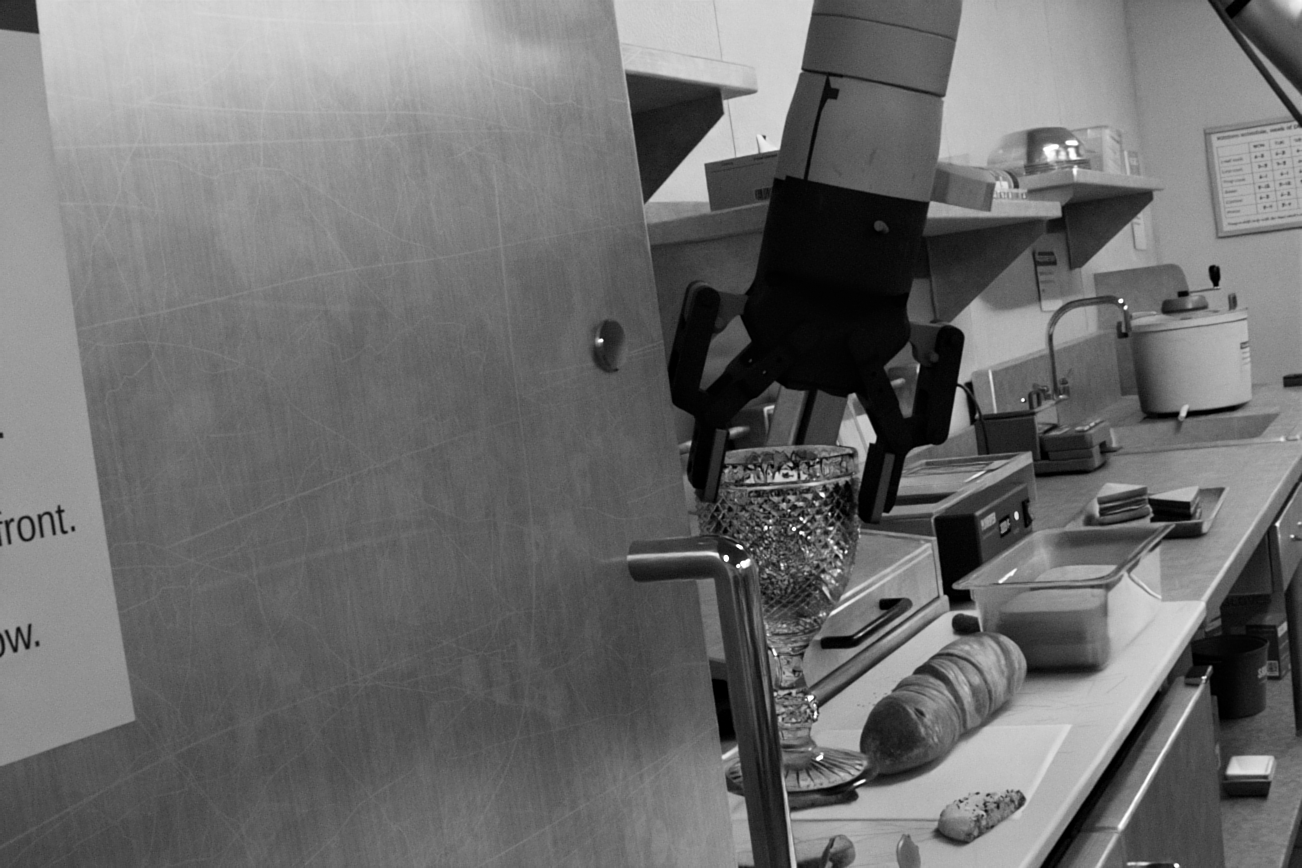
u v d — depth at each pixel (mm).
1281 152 5651
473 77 559
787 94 2834
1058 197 3610
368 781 478
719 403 732
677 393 728
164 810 404
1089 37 5231
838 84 689
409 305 516
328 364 478
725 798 687
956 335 743
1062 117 4749
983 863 1088
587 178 625
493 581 546
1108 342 4705
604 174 638
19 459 372
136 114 414
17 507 370
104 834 385
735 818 1270
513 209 576
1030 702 1483
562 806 572
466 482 536
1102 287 4900
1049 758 1300
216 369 435
